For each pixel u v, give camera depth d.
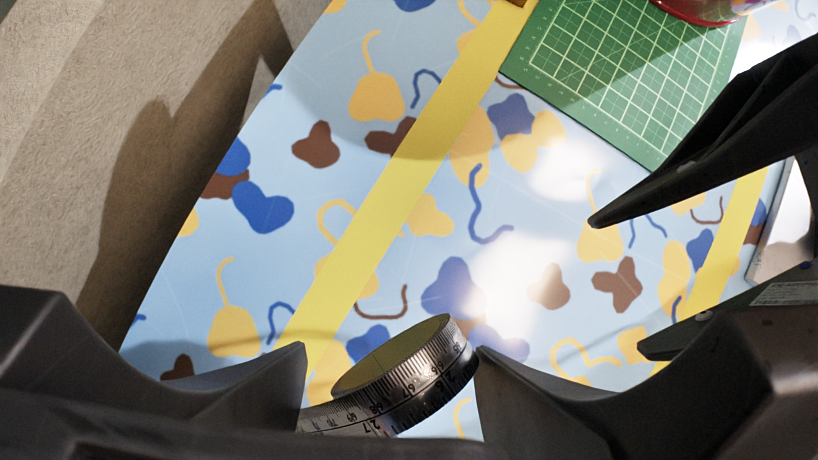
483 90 0.406
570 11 0.417
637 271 0.412
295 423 0.128
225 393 0.077
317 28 0.394
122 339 0.896
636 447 0.053
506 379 0.109
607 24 0.421
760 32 0.449
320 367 0.377
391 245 0.390
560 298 0.402
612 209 0.125
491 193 0.401
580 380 0.400
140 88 0.568
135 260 0.809
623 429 0.057
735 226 0.427
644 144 0.417
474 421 0.388
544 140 0.409
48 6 0.399
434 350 0.123
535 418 0.088
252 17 0.768
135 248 0.787
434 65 0.403
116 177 0.618
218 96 0.818
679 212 0.420
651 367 0.408
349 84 0.394
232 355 0.370
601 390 0.084
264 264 0.378
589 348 0.402
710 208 0.425
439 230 0.395
